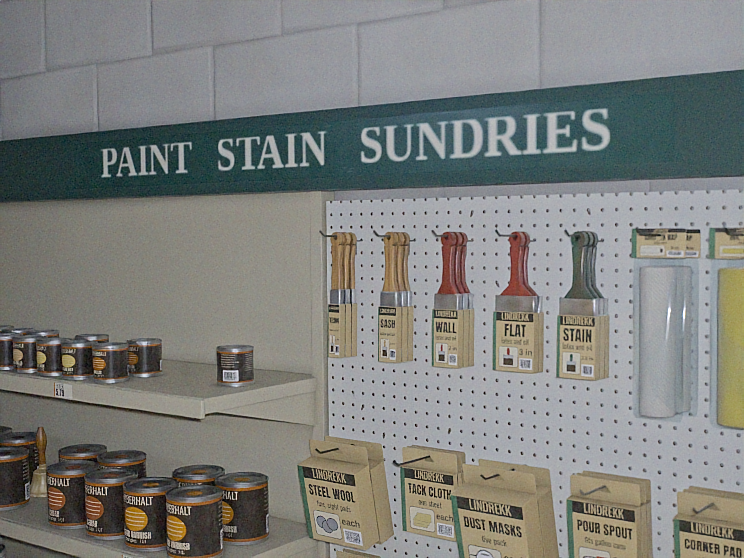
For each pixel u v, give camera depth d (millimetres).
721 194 1620
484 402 1897
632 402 1725
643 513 1661
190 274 2375
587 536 1692
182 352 2403
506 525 1718
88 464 2244
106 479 2094
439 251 1939
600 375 1698
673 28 1691
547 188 1841
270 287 2229
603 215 1740
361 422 2070
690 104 1617
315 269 2108
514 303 1791
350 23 2090
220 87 2310
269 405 2014
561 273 1791
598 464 1767
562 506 1812
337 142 2038
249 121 2177
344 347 2008
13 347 2239
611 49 1756
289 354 2205
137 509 2013
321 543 2134
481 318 1892
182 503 1939
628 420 1731
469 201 1895
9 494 2323
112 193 2451
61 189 2566
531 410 1839
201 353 2366
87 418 2624
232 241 2290
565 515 1809
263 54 2228
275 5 2201
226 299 2310
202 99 2346
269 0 2211
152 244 2447
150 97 2449
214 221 2320
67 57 2627
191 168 2287
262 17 2225
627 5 1735
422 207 1958
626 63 1742
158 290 2442
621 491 1665
